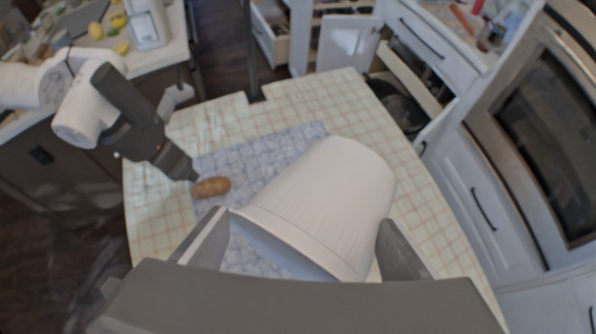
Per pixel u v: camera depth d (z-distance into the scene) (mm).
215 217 107
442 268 533
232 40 2169
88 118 220
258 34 1898
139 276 50
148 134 316
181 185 609
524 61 573
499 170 828
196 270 56
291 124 723
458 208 1129
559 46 397
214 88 1833
